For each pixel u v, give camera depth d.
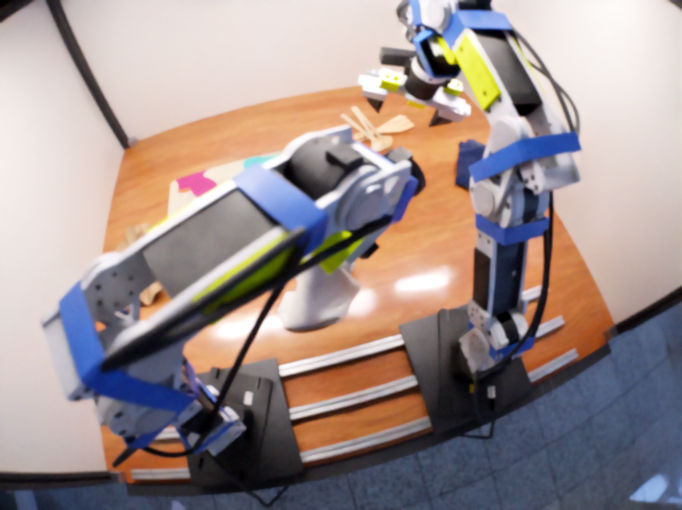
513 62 0.275
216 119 0.975
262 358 0.611
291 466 0.489
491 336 0.421
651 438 1.084
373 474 1.171
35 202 0.460
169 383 0.198
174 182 0.837
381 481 1.155
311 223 0.196
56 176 0.543
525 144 0.257
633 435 1.122
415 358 0.586
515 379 0.557
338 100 1.006
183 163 0.876
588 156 0.612
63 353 0.135
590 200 0.647
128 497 1.027
